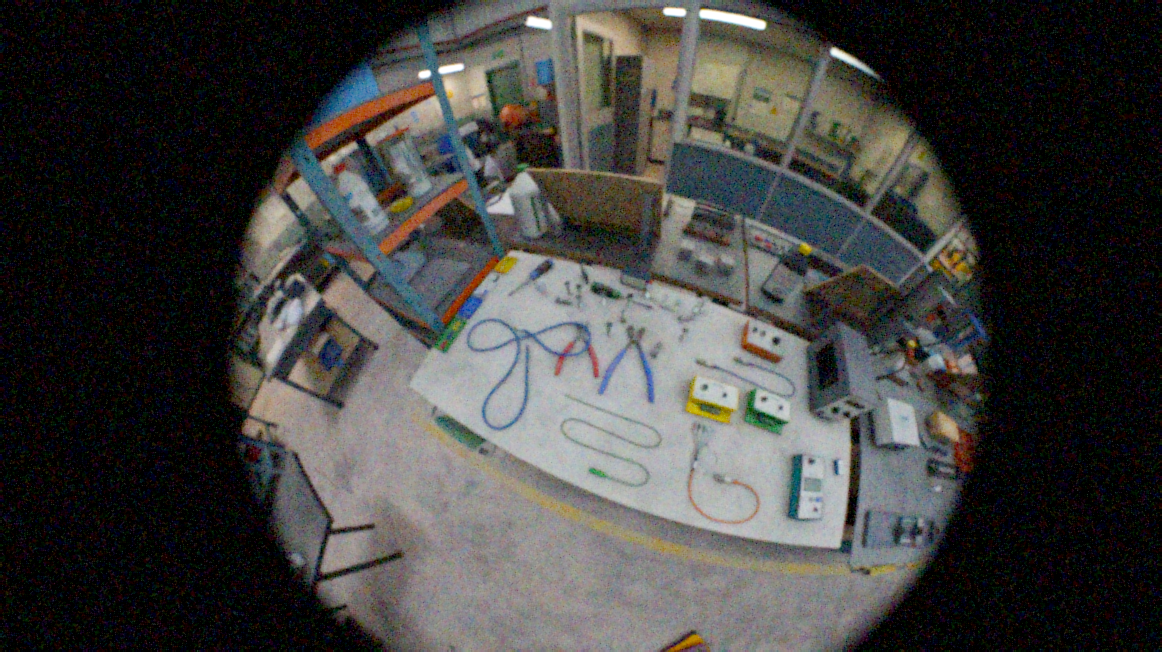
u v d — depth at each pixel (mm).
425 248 905
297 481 434
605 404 560
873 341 492
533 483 1184
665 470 483
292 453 488
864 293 506
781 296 684
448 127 395
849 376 408
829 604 651
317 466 1026
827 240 1602
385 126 2075
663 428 530
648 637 733
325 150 324
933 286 260
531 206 748
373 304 1904
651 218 714
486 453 544
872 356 607
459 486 1142
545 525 1070
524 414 545
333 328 1514
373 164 551
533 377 593
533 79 2805
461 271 776
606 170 2634
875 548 295
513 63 2483
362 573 713
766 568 883
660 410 551
